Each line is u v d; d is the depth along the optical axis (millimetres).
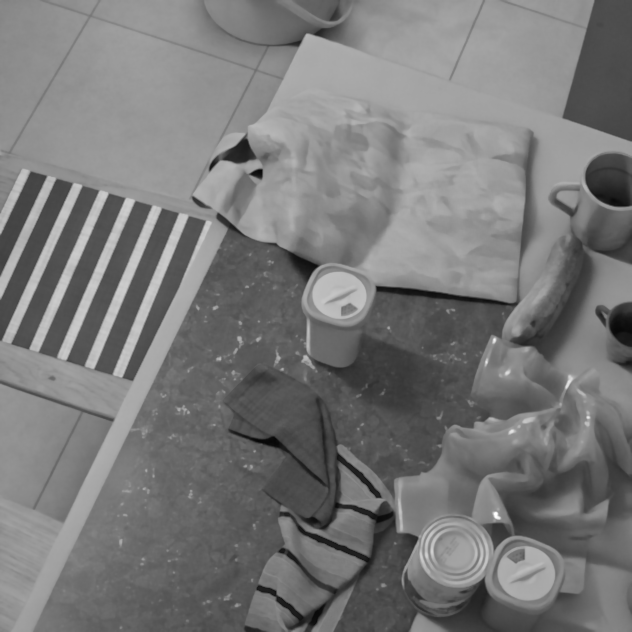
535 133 1974
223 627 1658
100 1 2991
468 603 1683
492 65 2948
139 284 2179
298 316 1837
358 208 1867
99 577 1680
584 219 1859
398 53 2953
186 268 2193
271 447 1758
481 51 2962
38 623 1653
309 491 1729
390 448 1762
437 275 1849
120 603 1667
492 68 2944
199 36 2957
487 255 1883
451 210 1892
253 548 1701
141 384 1793
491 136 1936
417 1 3014
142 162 2820
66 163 2814
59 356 2123
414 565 1619
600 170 1877
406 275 1849
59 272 2184
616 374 1818
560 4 3024
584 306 1859
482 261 1878
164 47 2943
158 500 1724
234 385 1793
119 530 1706
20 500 2509
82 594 1670
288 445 1737
